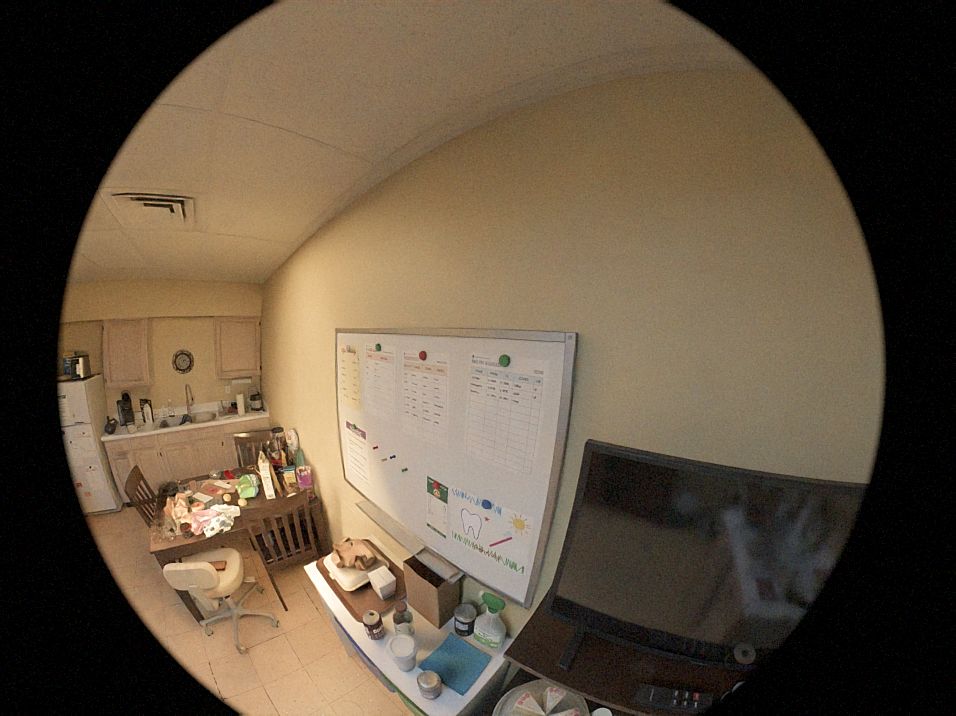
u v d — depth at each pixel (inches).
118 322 53.01
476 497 26.93
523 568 23.57
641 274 16.38
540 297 21.64
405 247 32.37
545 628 16.61
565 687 10.83
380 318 36.73
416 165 30.41
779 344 10.56
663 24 6.39
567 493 21.11
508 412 23.76
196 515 40.65
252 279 97.87
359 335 39.86
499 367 24.04
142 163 13.01
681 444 15.29
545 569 22.62
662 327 15.85
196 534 35.92
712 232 12.67
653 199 14.88
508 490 24.31
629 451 13.22
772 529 7.43
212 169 22.31
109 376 50.93
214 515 42.03
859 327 5.89
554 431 21.09
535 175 20.52
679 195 13.61
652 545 11.99
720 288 12.95
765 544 7.54
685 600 10.12
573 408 20.54
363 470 43.12
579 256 19.16
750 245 11.06
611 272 17.76
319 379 54.69
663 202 14.47
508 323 23.81
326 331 50.27
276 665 29.59
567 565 15.56
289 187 33.52
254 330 109.17
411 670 20.07
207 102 11.11
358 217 40.45
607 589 13.60
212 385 101.54
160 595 28.59
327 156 27.55
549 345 20.90
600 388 19.07
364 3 7.36
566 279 20.06
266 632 37.42
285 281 74.17
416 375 31.46
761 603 6.65
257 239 53.32
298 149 24.60
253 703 17.01
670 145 13.01
